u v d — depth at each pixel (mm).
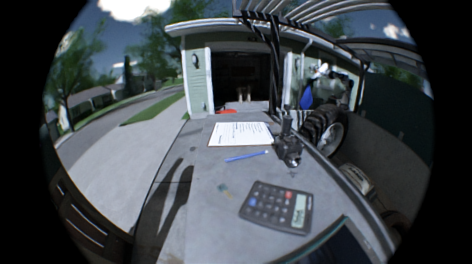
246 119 664
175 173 1504
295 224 152
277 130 502
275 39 513
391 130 434
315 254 91
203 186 263
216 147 418
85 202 214
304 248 116
